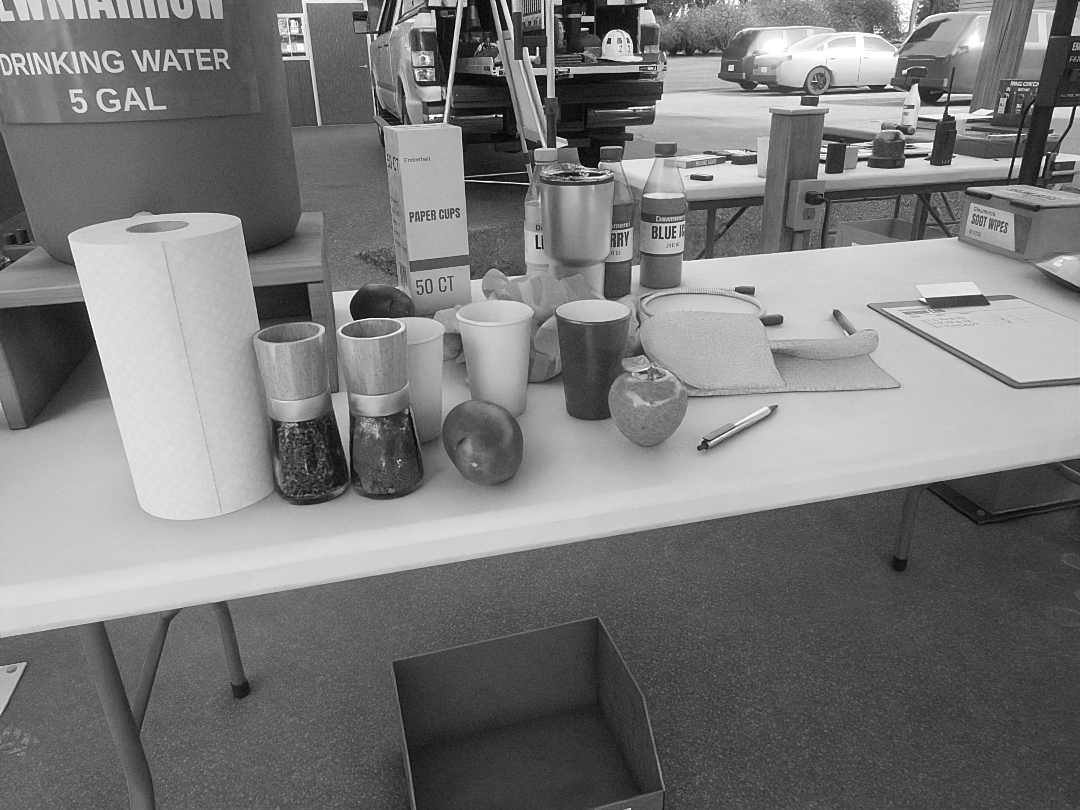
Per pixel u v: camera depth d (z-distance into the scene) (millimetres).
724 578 1750
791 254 1436
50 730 1395
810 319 1087
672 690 1446
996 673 1465
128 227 608
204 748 1349
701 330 912
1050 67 1780
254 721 1402
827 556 1816
